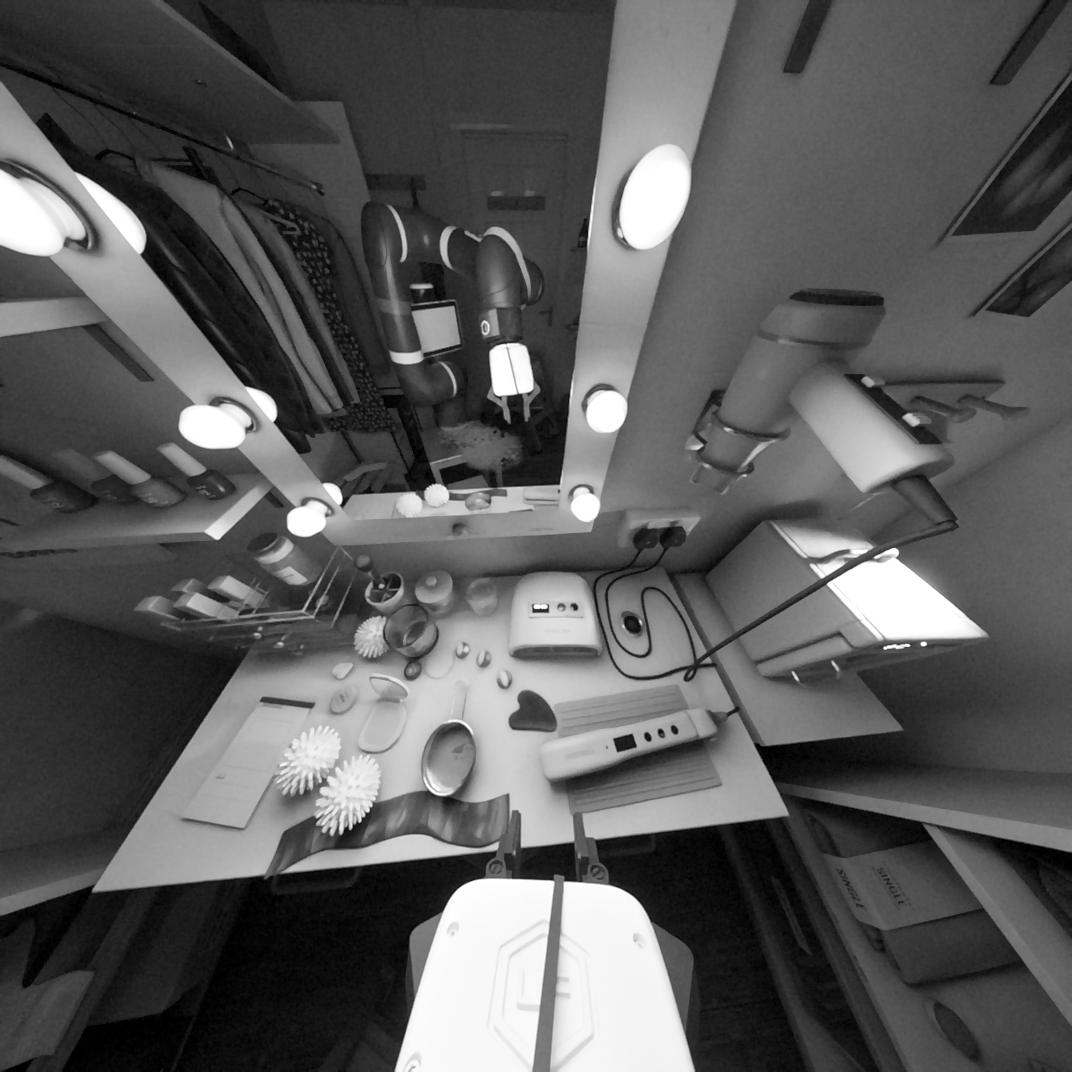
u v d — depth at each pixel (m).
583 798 0.369
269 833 0.347
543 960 0.095
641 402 0.340
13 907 0.335
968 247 0.243
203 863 0.328
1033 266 0.255
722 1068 0.559
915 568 0.577
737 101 0.177
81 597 0.598
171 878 0.320
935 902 0.452
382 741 0.410
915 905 0.451
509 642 0.491
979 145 0.198
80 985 0.427
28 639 0.617
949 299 0.275
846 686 0.508
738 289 0.257
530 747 0.411
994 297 0.272
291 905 0.707
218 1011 0.603
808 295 0.210
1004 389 0.361
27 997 0.419
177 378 0.242
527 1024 0.080
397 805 0.365
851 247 0.238
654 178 0.145
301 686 0.471
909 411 0.304
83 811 0.680
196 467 0.308
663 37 0.138
